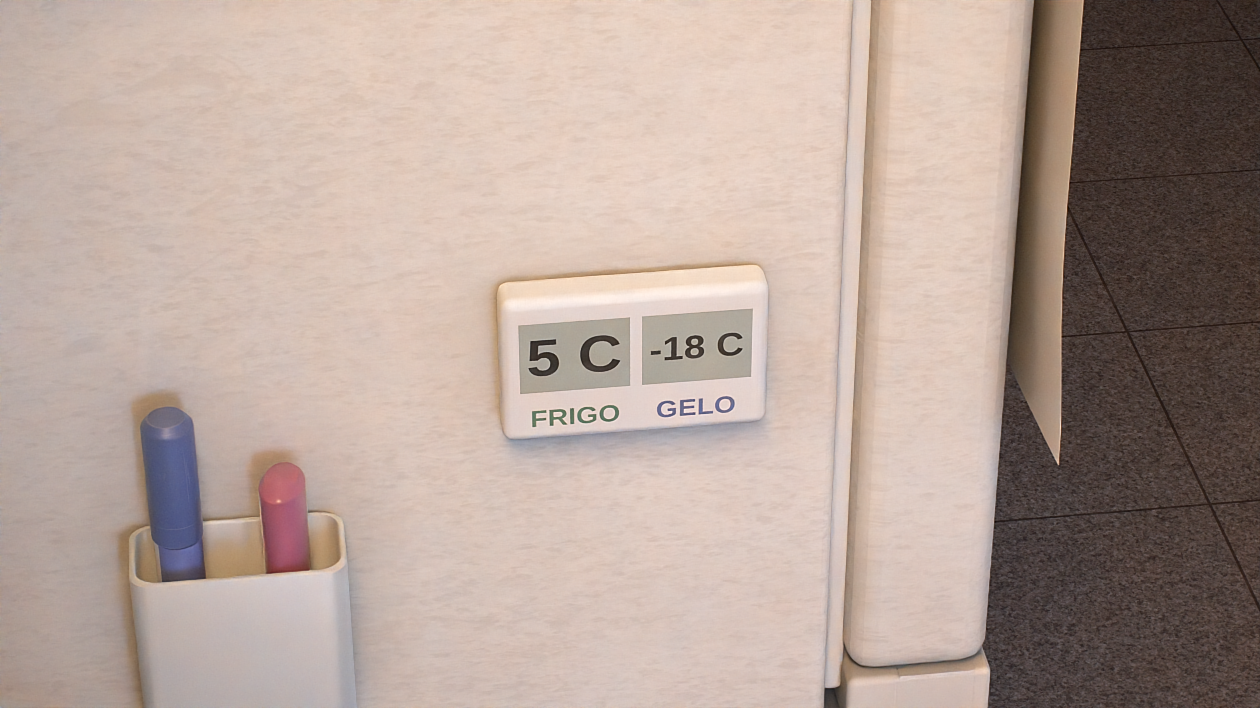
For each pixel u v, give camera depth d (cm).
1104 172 363.5
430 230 106.4
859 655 119.4
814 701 120.0
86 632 113.7
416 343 108.8
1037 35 107.9
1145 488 312.1
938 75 105.7
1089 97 378.3
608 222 107.1
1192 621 294.6
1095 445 318.3
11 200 103.6
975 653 120.2
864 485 115.1
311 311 107.5
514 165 105.4
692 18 103.3
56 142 102.7
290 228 105.6
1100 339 334.4
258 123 103.3
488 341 109.1
